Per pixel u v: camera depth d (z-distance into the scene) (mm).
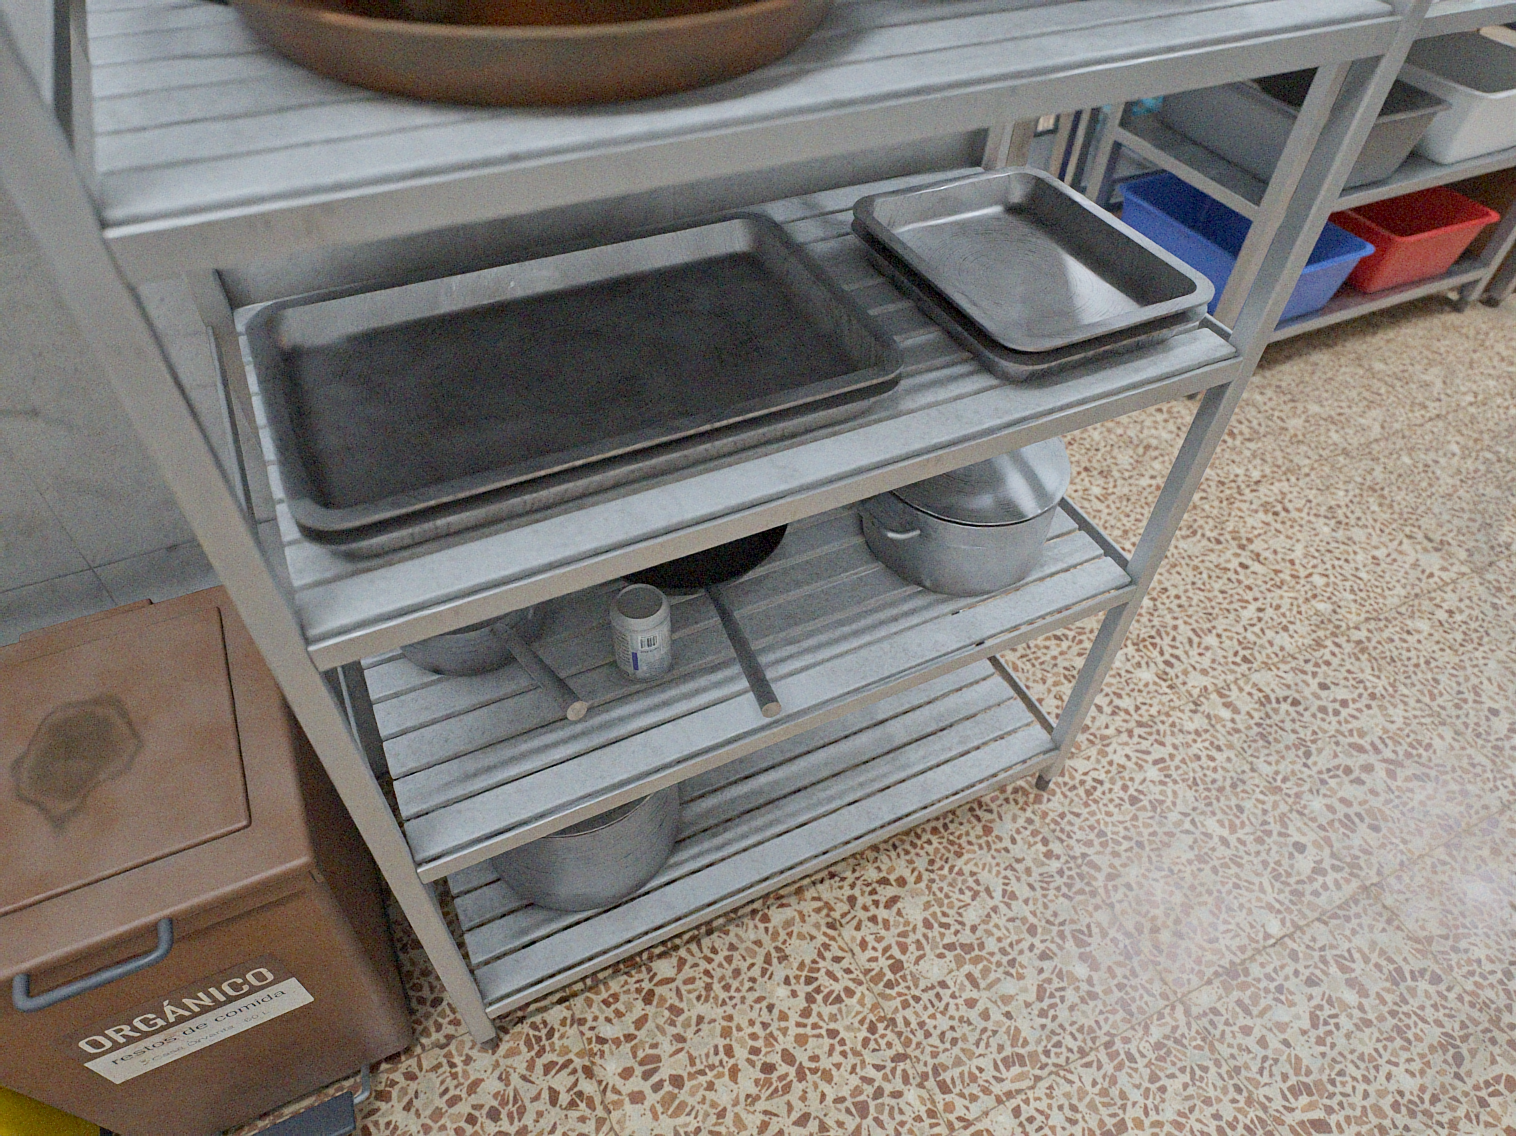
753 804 1450
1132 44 687
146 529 1136
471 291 948
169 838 886
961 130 649
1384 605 1966
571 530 786
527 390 873
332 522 697
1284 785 1666
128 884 864
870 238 1055
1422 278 2578
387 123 553
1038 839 1580
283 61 612
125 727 966
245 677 1022
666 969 1416
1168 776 1671
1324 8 759
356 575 756
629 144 555
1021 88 647
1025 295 1017
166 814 903
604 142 557
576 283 991
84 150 863
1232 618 1928
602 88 566
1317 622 1928
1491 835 1613
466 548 768
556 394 871
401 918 1454
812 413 838
